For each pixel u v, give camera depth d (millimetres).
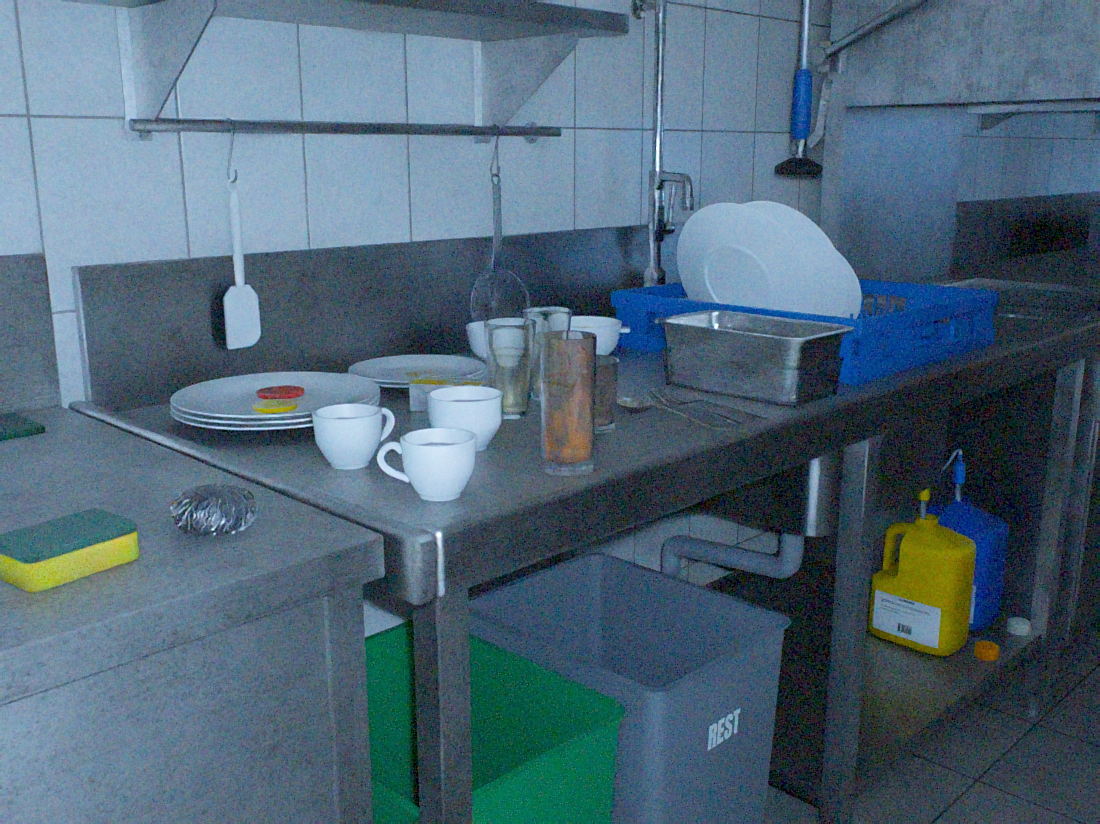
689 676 1439
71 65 1373
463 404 1228
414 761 1643
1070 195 3836
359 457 1190
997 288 2923
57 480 1092
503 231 1950
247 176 1572
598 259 2112
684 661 1773
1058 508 2232
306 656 927
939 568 2150
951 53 2300
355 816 992
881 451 1834
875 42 2415
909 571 2196
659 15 2054
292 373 1548
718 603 1706
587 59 2030
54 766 781
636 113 2153
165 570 855
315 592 893
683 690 1439
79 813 801
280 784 930
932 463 1993
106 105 1412
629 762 1461
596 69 2052
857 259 2664
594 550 2287
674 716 1436
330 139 1661
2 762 754
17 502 1023
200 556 885
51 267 1396
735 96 2376
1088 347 2065
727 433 1262
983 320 1916
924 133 2804
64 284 1412
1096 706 2393
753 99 2426
